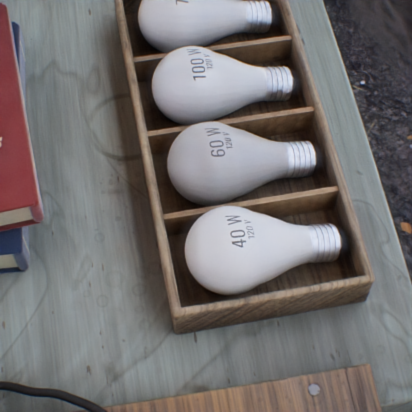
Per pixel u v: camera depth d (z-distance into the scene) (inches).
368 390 22.32
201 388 23.36
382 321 24.22
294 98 27.51
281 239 23.33
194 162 23.99
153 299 24.59
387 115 63.64
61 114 27.56
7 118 24.71
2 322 24.26
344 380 22.46
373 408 22.09
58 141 27.08
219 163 23.93
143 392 23.31
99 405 23.14
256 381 23.44
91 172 26.55
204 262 22.86
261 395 22.29
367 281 23.30
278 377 23.49
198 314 23.01
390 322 24.21
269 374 23.53
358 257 23.80
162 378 23.50
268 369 23.60
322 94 27.87
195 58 25.41
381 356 23.74
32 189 23.62
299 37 27.25
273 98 26.82
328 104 27.69
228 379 23.47
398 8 68.56
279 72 26.64
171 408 22.14
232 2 27.63
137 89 26.28
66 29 29.21
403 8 68.56
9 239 24.11
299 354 23.79
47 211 25.92
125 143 27.03
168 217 24.38
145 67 27.27
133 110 27.01
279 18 28.59
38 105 27.73
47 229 25.64
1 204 23.39
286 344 23.93
